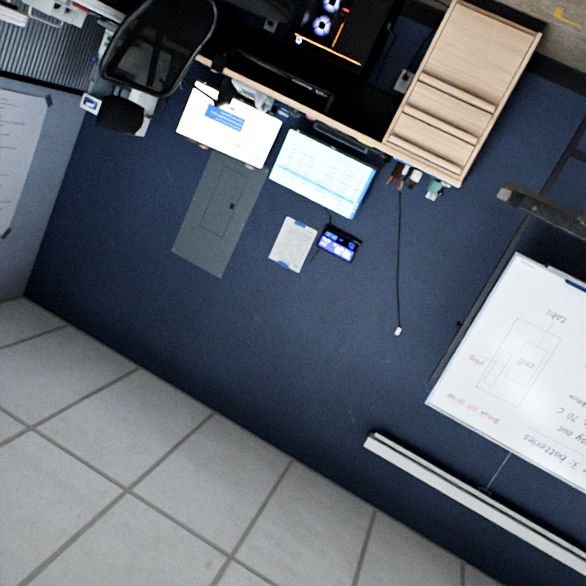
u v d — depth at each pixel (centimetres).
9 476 270.9
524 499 351.9
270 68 301.7
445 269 341.2
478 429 304.3
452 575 351.0
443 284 343.0
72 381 359.4
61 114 367.2
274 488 350.4
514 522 343.3
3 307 401.6
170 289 392.8
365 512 370.4
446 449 359.8
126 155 384.6
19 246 394.9
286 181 337.1
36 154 364.9
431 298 346.3
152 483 308.7
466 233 334.5
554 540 342.0
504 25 256.4
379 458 372.8
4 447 285.8
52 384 347.9
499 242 330.5
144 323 402.9
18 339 374.7
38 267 418.8
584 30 244.1
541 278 283.1
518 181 322.3
